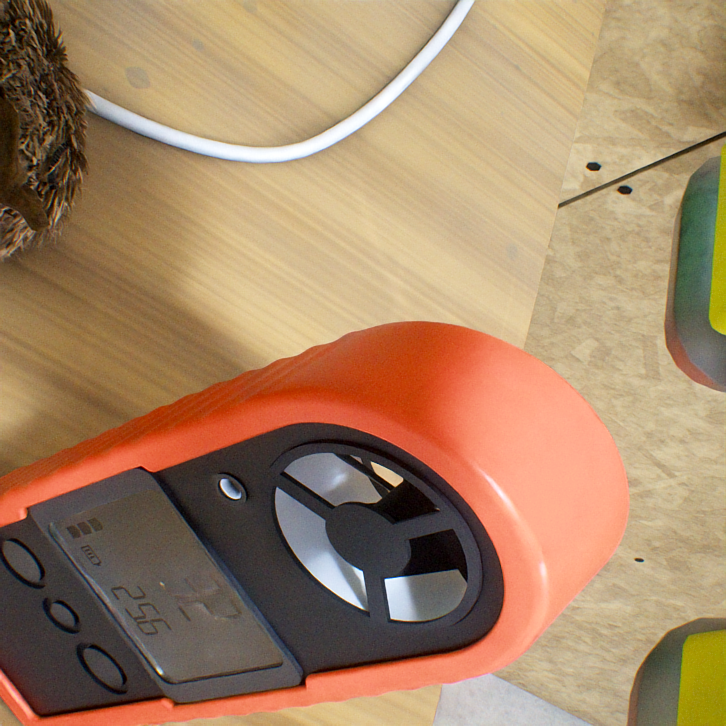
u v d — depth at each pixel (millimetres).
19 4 211
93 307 251
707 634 63
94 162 262
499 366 147
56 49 222
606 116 727
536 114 363
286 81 304
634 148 744
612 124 731
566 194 787
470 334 152
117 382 248
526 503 137
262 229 285
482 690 1477
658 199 775
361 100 319
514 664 1437
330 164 305
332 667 166
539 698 1510
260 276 280
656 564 1169
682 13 658
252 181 287
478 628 149
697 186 77
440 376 144
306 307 285
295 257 288
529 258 340
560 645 1367
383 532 148
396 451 142
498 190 341
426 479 142
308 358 157
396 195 315
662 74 694
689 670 63
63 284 248
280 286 282
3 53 198
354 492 169
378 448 143
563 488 142
